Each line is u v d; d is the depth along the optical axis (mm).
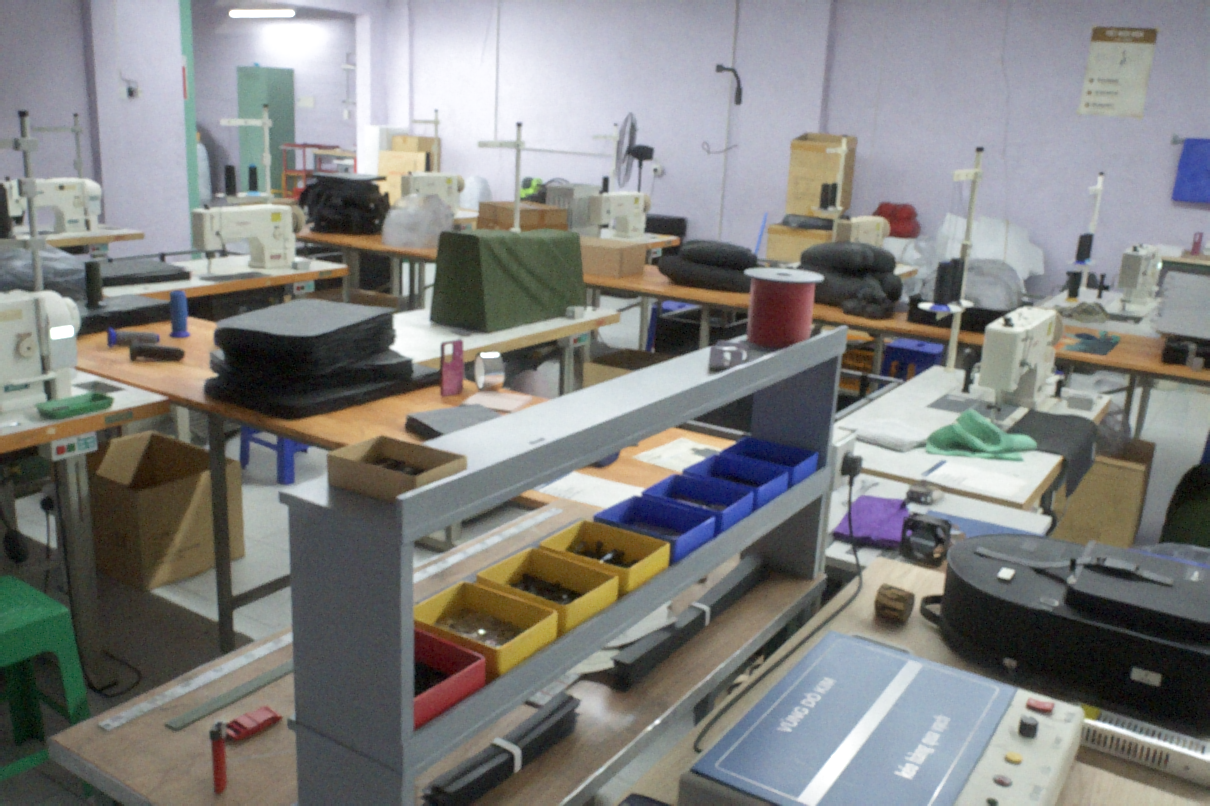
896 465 2540
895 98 8306
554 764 1259
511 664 1083
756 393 1782
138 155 8852
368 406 2794
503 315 3782
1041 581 1551
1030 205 7925
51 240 5379
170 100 9003
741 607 1683
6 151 7945
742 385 1396
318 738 1002
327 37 13843
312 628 977
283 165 14439
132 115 8740
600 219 6267
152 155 8959
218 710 1331
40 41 8000
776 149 8794
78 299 3742
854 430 2762
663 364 1508
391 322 2996
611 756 1281
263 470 4497
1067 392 3327
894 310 4564
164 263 4543
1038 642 1466
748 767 1150
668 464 2462
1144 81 7358
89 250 5577
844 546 2046
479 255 3668
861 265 4591
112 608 3255
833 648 1417
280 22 14250
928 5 8035
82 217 5626
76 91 8307
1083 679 1443
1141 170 7479
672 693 1426
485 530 3996
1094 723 1339
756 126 8848
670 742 2722
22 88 7955
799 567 1803
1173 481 4964
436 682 1049
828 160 7876
